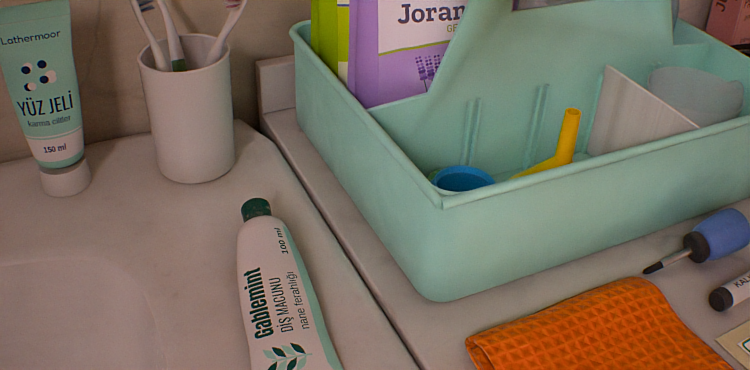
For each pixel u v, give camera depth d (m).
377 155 0.488
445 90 0.519
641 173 0.482
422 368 0.437
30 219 0.537
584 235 0.495
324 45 0.583
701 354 0.426
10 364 0.529
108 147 0.622
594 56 0.564
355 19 0.501
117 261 0.504
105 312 0.523
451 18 0.503
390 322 0.472
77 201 0.557
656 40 0.585
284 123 0.659
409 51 0.508
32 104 0.519
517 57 0.530
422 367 0.436
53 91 0.519
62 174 0.550
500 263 0.471
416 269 0.470
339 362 0.428
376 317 0.464
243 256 0.476
